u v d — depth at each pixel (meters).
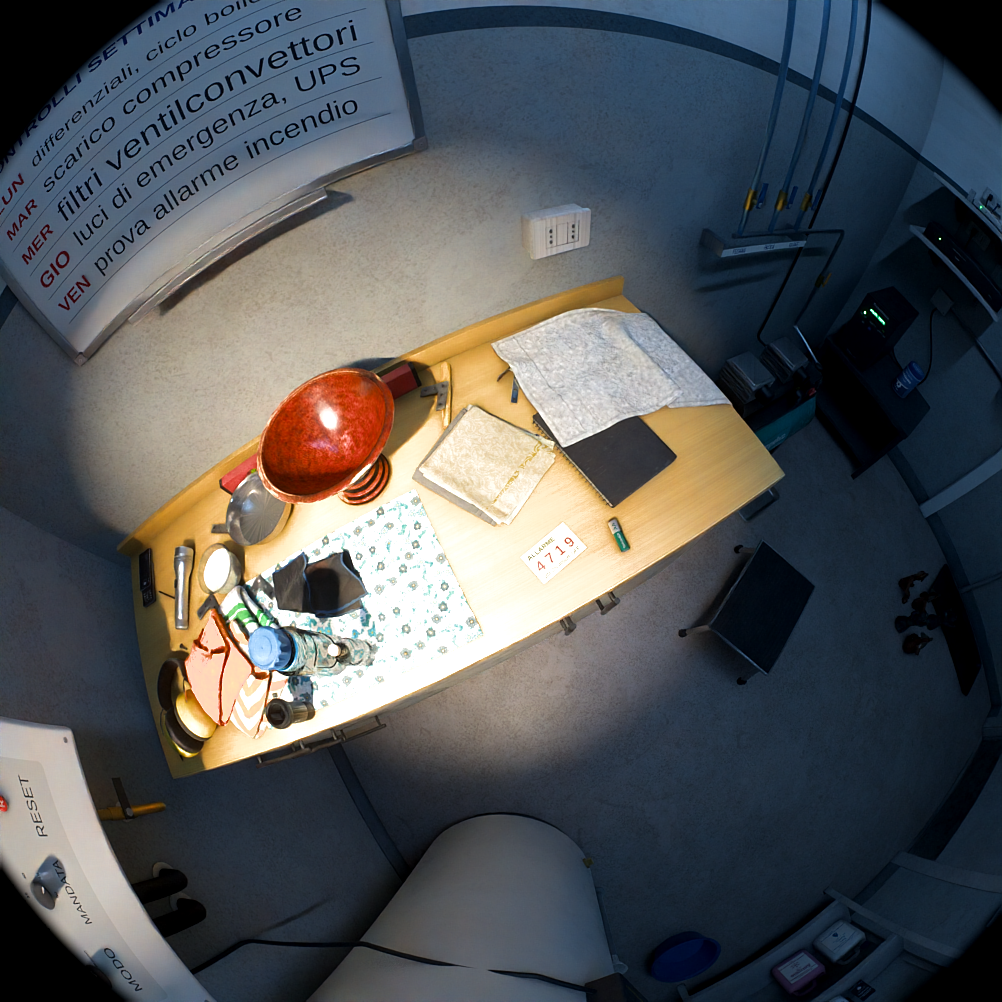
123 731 0.421
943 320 0.866
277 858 0.596
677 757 1.183
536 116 0.366
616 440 0.631
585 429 0.638
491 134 0.376
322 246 0.424
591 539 0.584
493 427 0.649
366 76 0.221
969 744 0.850
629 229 0.639
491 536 0.596
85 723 0.328
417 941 0.387
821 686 1.206
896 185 0.611
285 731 0.492
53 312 0.187
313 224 0.387
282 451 0.528
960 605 1.180
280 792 0.796
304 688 0.515
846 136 0.425
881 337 1.038
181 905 0.234
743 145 0.478
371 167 0.354
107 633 0.506
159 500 0.595
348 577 0.576
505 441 0.636
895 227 0.834
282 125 0.231
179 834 0.388
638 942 0.850
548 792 1.173
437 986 0.259
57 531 0.420
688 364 0.695
